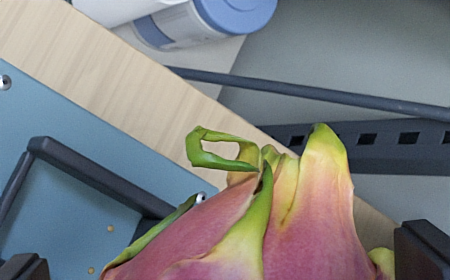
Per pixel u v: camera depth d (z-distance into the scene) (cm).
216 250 14.1
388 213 63.2
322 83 81.8
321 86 81.6
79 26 42.6
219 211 15.7
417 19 73.8
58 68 41.8
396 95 70.5
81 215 41.0
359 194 67.5
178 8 77.7
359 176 68.8
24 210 39.1
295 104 84.0
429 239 13.8
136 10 69.1
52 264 40.0
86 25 42.8
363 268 15.3
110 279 16.6
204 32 78.3
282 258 14.4
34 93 39.5
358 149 63.3
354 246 15.5
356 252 15.4
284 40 93.6
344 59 80.7
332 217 15.7
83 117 41.2
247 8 75.8
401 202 62.6
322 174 16.3
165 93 45.8
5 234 38.5
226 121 48.3
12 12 40.2
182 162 46.4
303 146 70.0
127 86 44.3
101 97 43.3
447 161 54.6
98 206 41.6
